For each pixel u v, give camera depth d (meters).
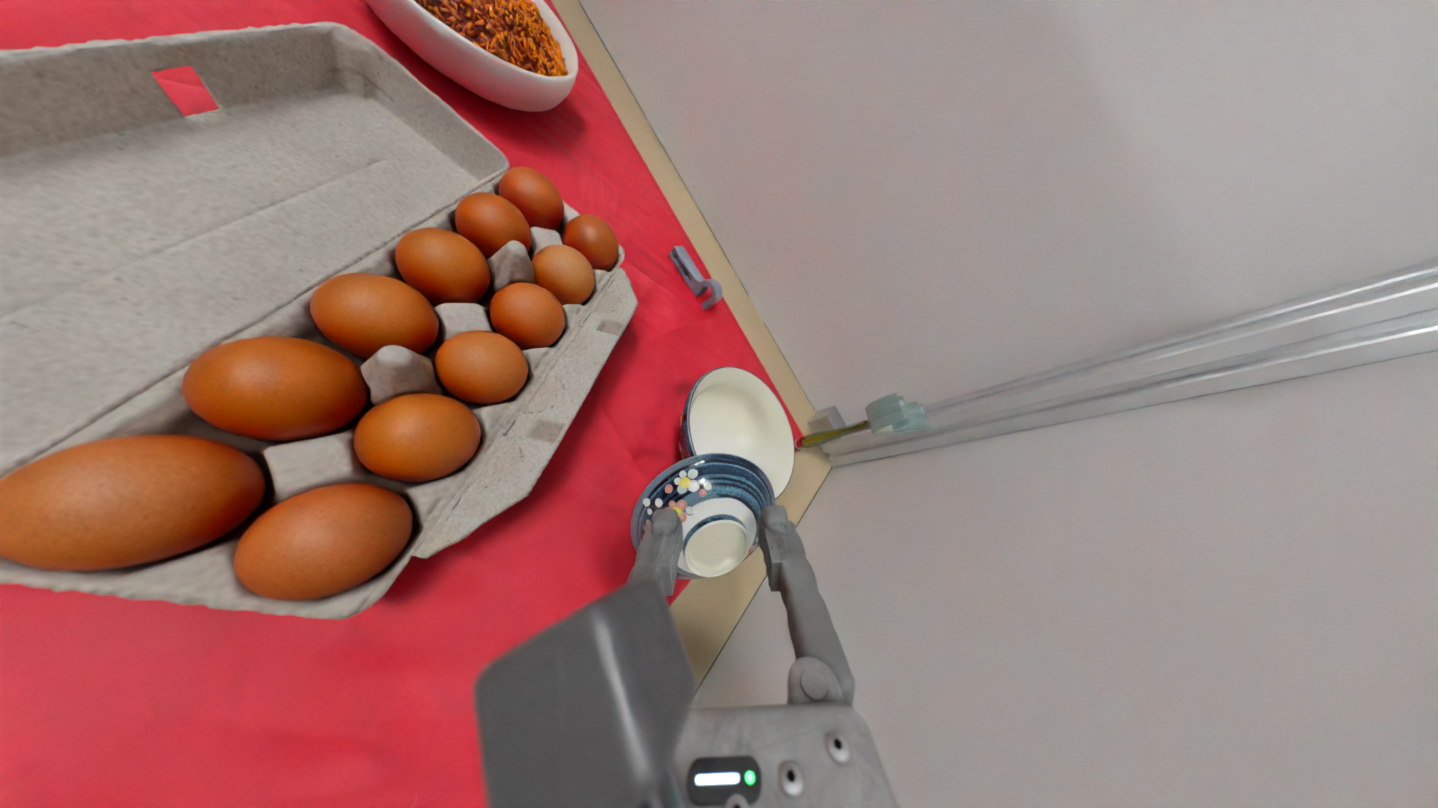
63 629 0.102
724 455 0.218
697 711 0.089
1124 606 0.142
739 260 0.448
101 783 0.098
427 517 0.142
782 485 0.268
